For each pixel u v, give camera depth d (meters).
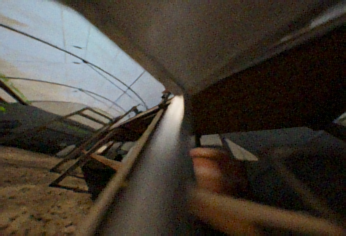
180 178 0.062
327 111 0.325
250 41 0.142
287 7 0.113
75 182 0.606
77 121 2.520
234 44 0.153
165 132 0.105
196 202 0.103
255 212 0.094
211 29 0.143
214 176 0.170
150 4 0.133
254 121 0.478
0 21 0.796
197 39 0.157
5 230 0.217
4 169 0.552
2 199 0.313
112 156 0.517
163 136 0.098
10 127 1.483
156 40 0.170
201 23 0.139
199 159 0.210
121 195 0.134
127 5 0.138
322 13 0.097
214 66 0.189
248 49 0.135
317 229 0.084
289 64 0.241
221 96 0.378
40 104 2.296
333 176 0.103
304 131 0.529
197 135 0.721
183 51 0.177
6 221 0.239
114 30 0.147
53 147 1.991
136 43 0.181
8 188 0.381
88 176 0.814
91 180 0.726
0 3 0.708
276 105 0.363
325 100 0.306
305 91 0.294
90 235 0.105
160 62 0.204
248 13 0.123
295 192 0.382
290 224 0.081
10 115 1.895
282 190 0.404
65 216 0.300
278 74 0.267
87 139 2.517
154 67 0.190
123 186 0.141
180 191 0.055
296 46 0.178
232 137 0.757
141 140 0.255
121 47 0.168
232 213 0.082
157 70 0.194
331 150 0.116
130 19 0.151
